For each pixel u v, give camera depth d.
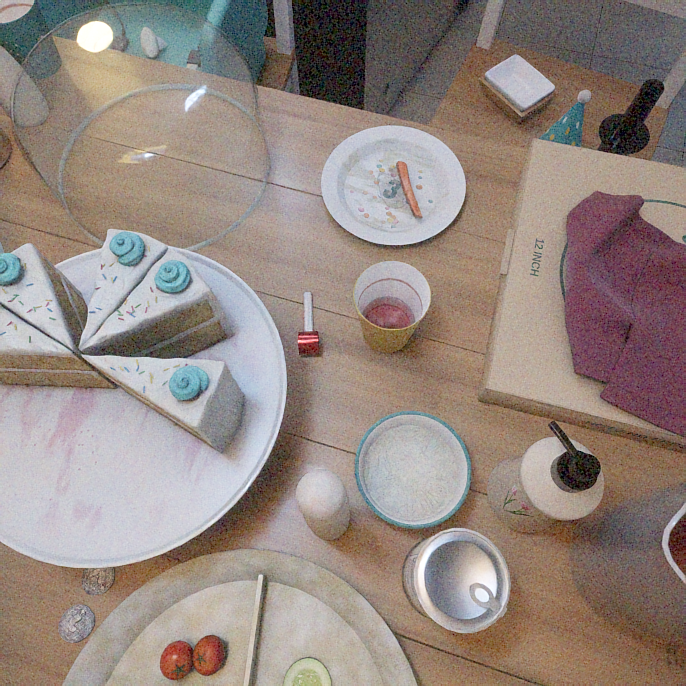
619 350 0.579
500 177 0.731
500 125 1.136
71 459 0.498
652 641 0.534
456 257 0.688
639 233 0.639
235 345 0.536
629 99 1.157
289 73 1.207
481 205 0.715
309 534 0.571
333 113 0.772
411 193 0.707
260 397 0.517
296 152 0.748
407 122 0.765
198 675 0.523
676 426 0.558
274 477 0.592
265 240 0.699
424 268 0.682
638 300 0.606
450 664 0.528
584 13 1.880
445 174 0.721
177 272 0.445
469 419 0.613
